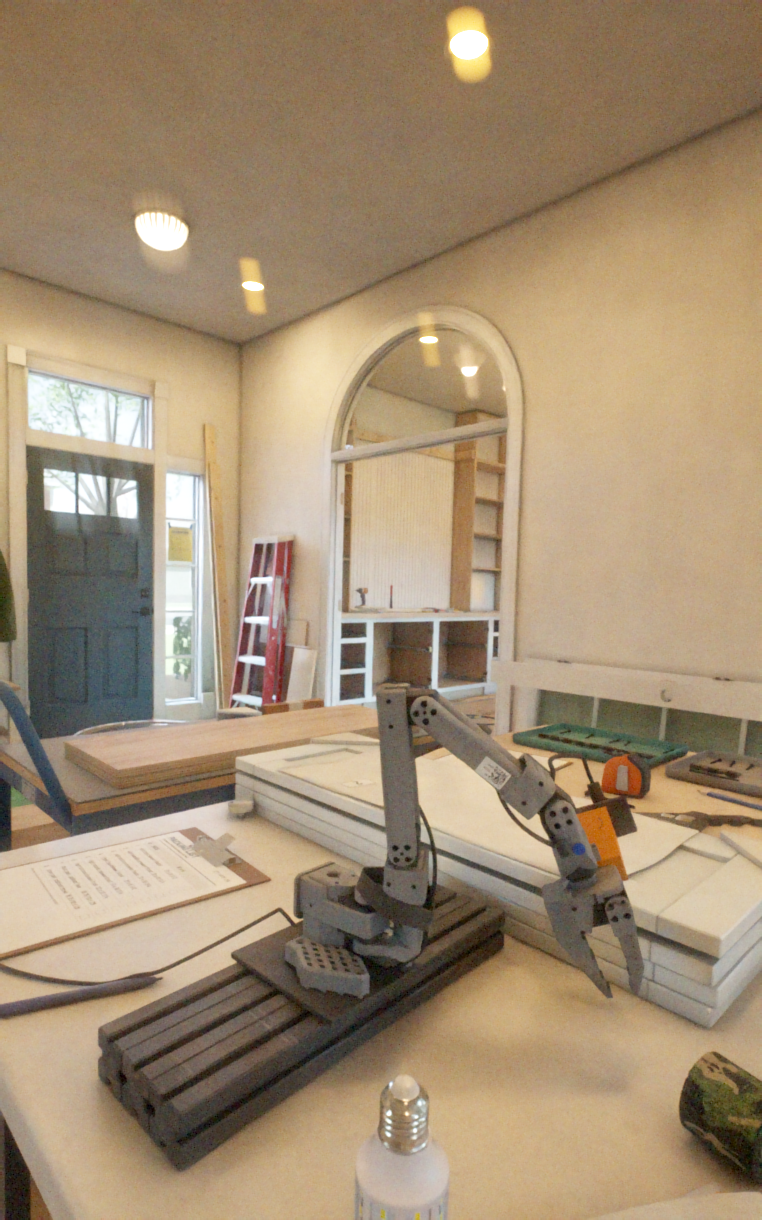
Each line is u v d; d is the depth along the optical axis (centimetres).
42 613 467.2
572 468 340.8
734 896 66.2
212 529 541.3
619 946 64.6
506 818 87.9
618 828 58.9
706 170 290.2
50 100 281.8
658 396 307.9
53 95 278.9
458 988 63.8
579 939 54.3
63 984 62.7
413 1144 33.7
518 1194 42.1
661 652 310.0
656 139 294.8
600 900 52.1
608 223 323.3
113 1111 47.8
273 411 529.9
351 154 310.9
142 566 514.8
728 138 283.5
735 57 249.1
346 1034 54.2
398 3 230.3
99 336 481.2
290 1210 40.6
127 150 312.9
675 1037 57.6
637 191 312.5
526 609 363.1
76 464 476.2
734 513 285.6
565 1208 41.2
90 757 137.6
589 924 52.8
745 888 68.1
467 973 66.4
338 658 495.8
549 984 64.9
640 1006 61.8
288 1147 45.2
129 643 512.2
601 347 327.6
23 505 453.4
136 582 512.4
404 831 53.6
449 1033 57.3
